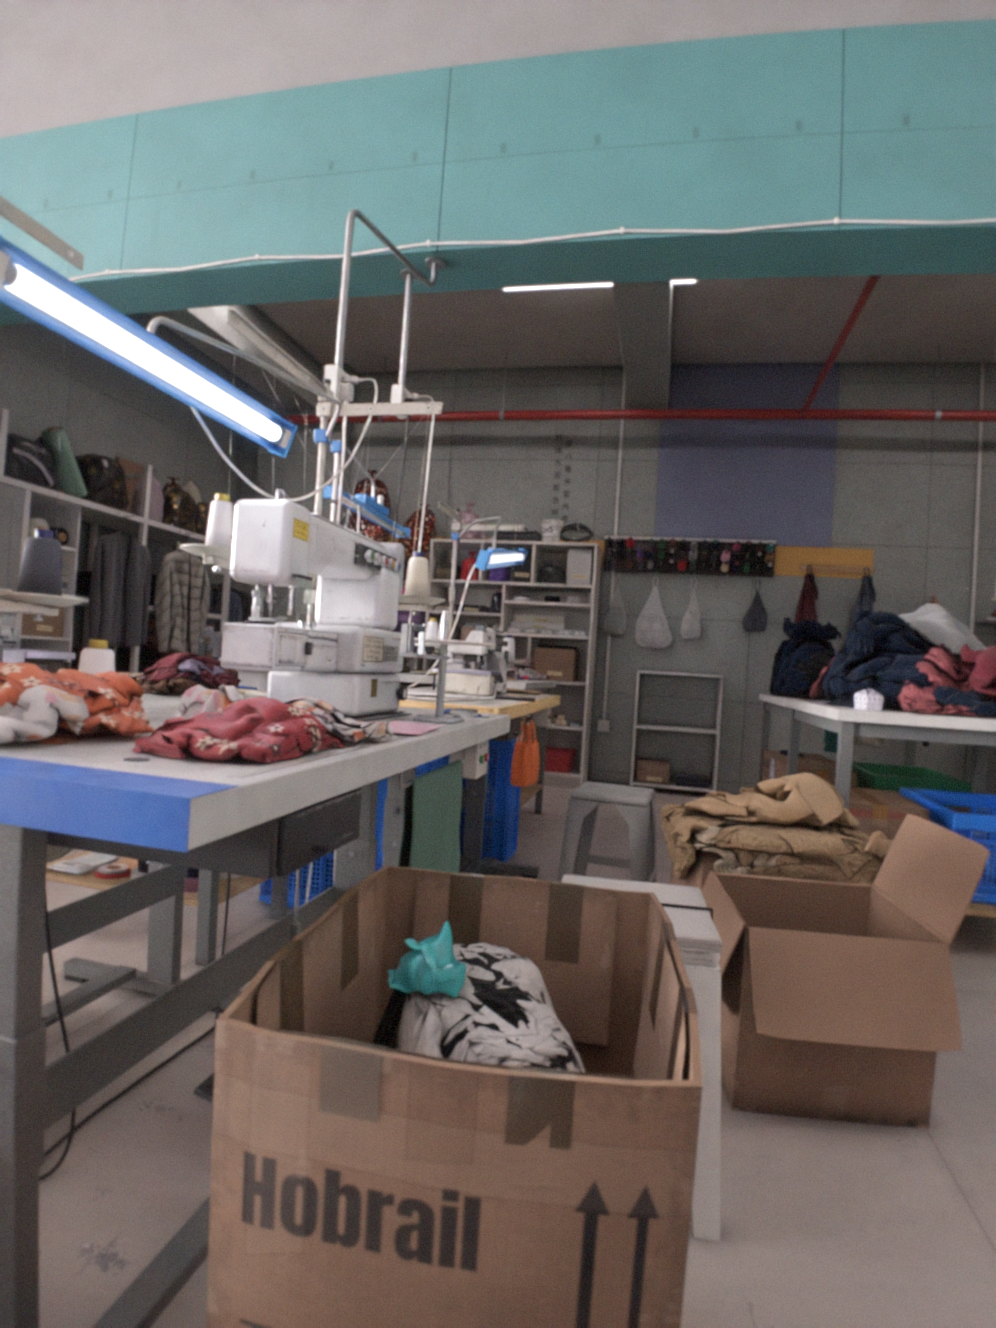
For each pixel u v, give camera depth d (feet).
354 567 4.444
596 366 18.900
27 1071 2.395
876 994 4.460
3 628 4.212
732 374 18.119
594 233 7.197
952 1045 4.272
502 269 7.898
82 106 8.688
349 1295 1.656
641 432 18.623
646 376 16.307
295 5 8.053
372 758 2.961
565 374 19.077
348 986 2.709
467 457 19.629
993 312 14.525
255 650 3.627
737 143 6.928
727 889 6.011
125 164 8.488
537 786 13.969
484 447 19.530
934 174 6.528
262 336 4.776
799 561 17.726
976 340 15.788
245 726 2.576
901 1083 4.591
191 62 8.346
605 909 3.035
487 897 3.110
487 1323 1.604
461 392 19.695
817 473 17.646
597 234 7.198
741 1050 4.741
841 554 17.513
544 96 7.360
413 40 7.721
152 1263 2.943
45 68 8.838
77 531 13.630
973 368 16.908
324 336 18.080
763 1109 4.712
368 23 7.844
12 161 8.882
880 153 6.635
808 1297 3.232
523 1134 1.602
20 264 2.535
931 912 4.928
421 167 7.645
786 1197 3.916
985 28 6.429
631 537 18.252
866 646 8.862
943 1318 3.113
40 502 13.539
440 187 7.594
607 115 7.213
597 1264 1.586
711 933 3.757
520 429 19.321
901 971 4.515
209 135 8.235
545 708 9.053
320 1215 1.669
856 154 6.683
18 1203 2.377
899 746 17.173
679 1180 1.584
